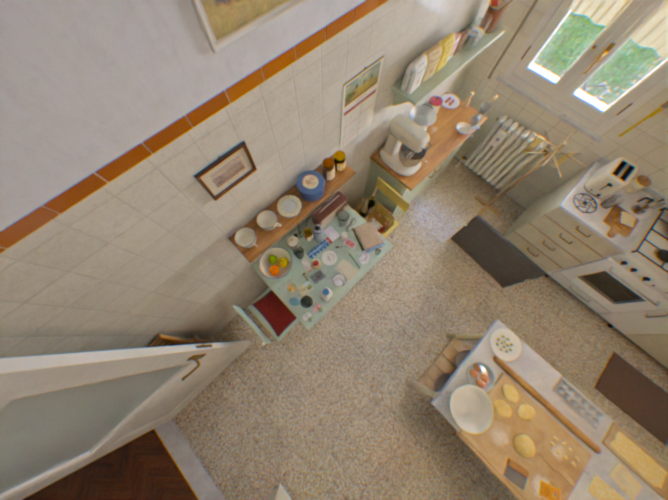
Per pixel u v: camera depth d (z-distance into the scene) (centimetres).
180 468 215.7
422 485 212.7
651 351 233.3
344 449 220.7
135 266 110.1
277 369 241.2
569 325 255.7
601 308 240.3
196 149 91.6
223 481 213.0
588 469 148.8
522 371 165.8
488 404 151.3
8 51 48.0
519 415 155.2
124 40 58.3
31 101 54.6
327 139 149.8
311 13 86.9
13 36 47.3
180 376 157.2
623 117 189.1
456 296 264.8
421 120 204.2
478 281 270.1
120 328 133.2
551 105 215.8
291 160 138.5
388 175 220.0
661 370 242.5
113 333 131.9
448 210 297.8
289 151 131.6
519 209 298.7
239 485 212.1
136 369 106.9
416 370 241.5
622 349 248.5
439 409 158.5
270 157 124.1
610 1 156.7
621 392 235.7
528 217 252.0
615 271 206.1
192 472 214.9
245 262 186.2
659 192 201.6
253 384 236.9
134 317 135.3
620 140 198.7
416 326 254.7
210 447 220.7
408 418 228.5
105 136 68.7
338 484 212.7
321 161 162.9
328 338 250.6
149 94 69.3
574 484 144.1
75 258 87.3
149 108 71.7
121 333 137.0
